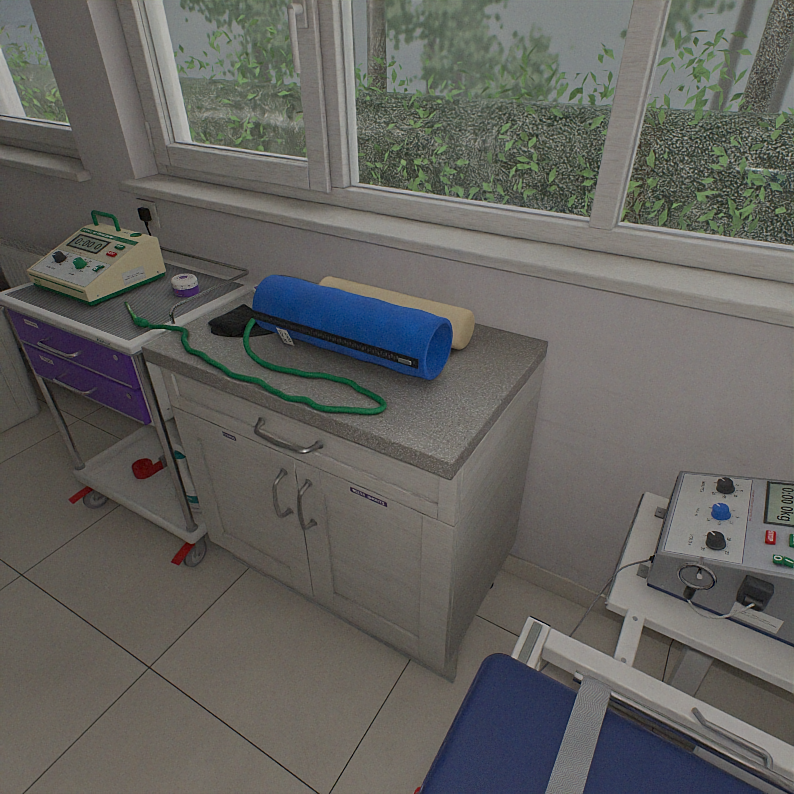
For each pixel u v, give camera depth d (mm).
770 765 720
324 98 1396
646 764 710
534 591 1725
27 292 1587
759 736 824
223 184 1724
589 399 1333
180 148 1714
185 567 1809
